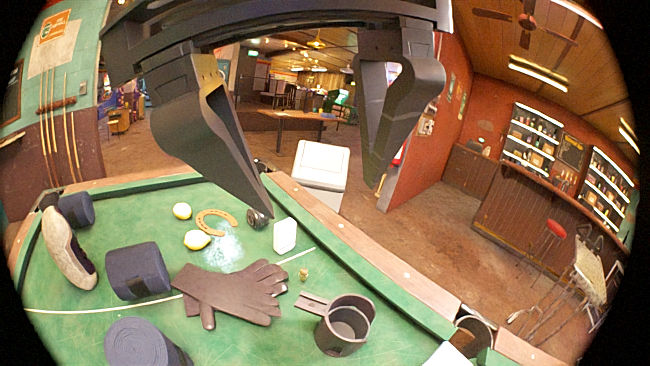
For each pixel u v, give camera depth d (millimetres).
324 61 7610
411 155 2048
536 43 881
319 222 592
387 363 240
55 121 552
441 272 1394
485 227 1836
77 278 144
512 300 947
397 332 308
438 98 1878
